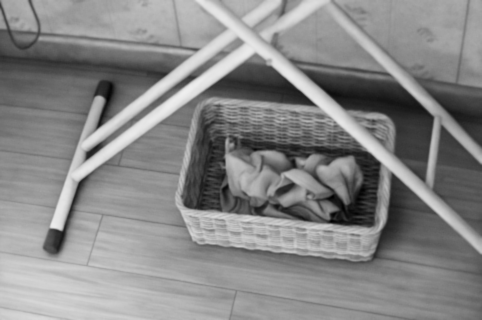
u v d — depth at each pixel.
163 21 1.987
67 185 1.982
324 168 1.831
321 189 1.824
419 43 1.863
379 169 1.943
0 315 1.906
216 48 1.657
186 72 1.730
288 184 1.873
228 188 1.936
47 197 2.006
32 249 1.959
